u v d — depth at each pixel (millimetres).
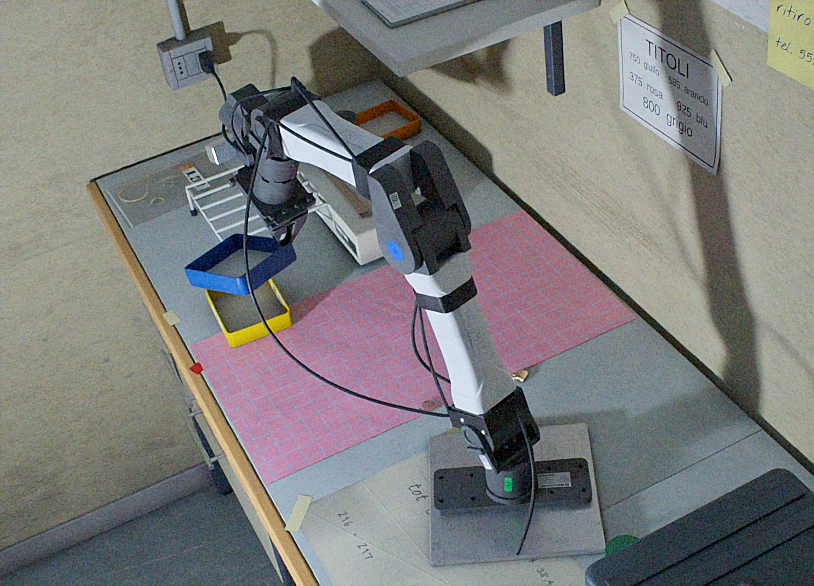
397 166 1313
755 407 1568
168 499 2774
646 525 1445
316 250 1972
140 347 2516
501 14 1507
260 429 1659
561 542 1430
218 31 2205
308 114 1404
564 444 1553
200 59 2153
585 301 1784
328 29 2308
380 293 1861
